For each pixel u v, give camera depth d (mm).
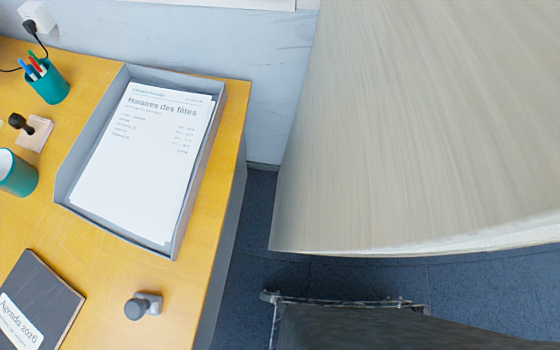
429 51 82
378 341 212
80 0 560
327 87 277
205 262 294
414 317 327
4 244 286
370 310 421
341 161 174
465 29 61
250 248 773
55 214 346
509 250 504
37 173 402
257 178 1005
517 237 183
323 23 351
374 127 125
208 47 556
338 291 596
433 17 81
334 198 169
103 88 587
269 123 730
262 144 851
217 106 464
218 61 581
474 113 52
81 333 199
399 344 191
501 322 346
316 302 581
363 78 158
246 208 904
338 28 252
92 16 588
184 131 473
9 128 491
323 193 206
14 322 185
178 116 501
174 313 234
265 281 667
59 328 192
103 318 221
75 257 290
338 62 238
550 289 346
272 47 512
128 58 669
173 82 563
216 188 392
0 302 202
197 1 460
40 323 192
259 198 933
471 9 59
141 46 616
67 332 196
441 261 575
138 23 560
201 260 297
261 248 768
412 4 99
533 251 462
